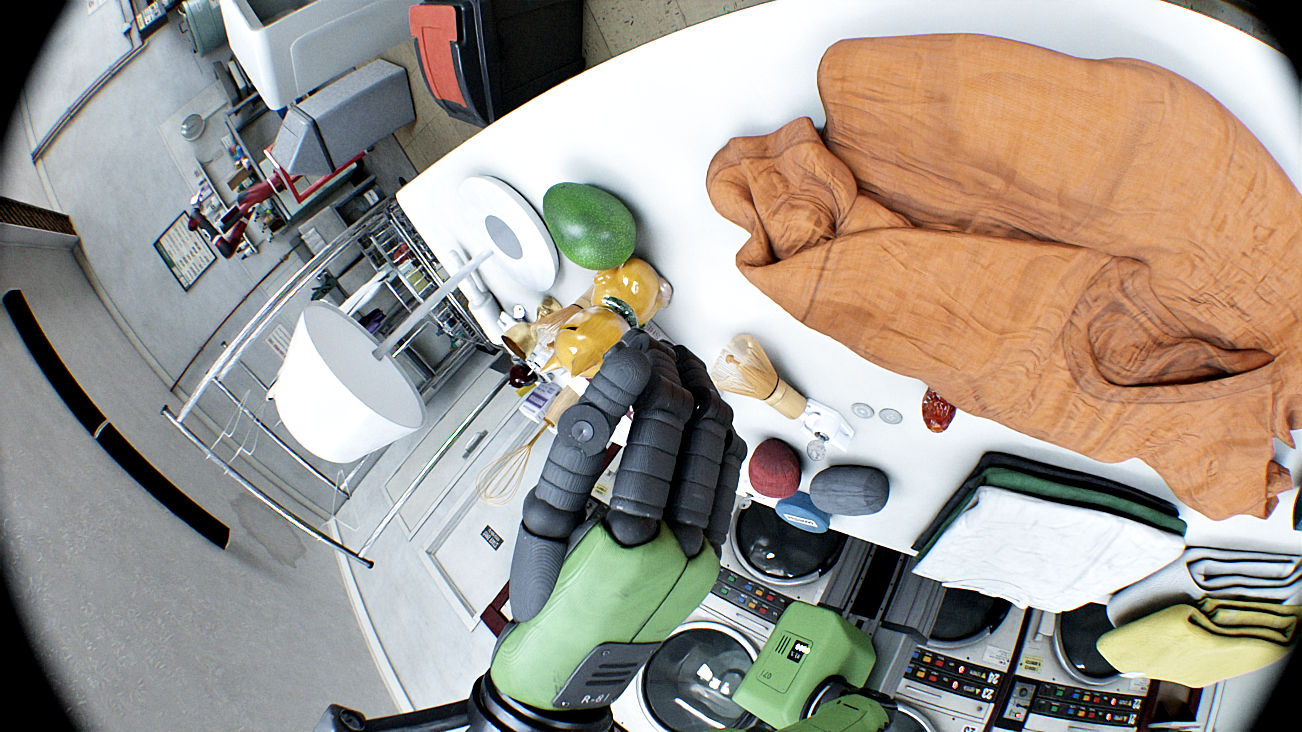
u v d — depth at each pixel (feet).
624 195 1.125
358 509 10.994
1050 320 0.487
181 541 3.534
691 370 0.529
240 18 1.295
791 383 1.351
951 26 0.383
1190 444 0.351
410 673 6.114
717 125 0.794
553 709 0.365
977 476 1.008
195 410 6.979
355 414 1.018
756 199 0.759
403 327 1.509
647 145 0.939
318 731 0.245
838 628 1.834
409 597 7.708
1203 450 0.324
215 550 4.422
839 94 0.499
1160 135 0.179
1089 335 0.504
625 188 1.100
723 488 0.490
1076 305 0.476
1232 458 0.237
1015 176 0.375
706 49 0.660
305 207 8.269
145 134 3.706
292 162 4.279
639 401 0.447
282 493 9.466
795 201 0.723
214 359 7.496
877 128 0.498
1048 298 0.474
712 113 0.776
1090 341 0.505
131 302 4.724
